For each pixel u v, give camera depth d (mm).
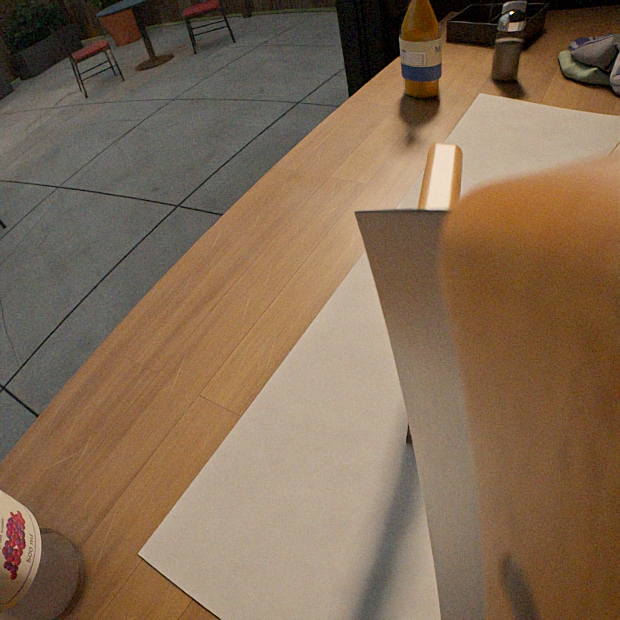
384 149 457
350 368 315
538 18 555
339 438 289
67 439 345
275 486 283
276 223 423
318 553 254
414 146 450
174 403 338
